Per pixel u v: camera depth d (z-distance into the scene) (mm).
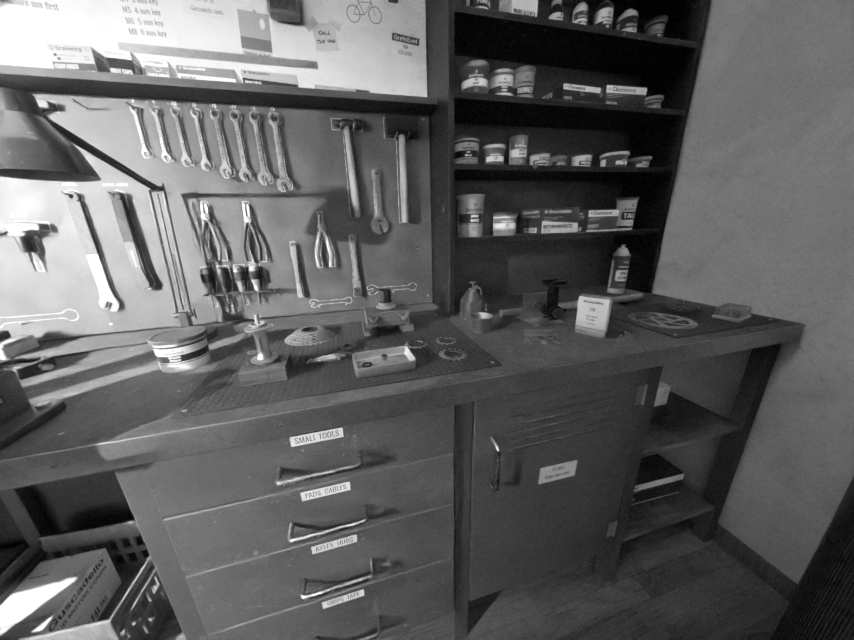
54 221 787
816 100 749
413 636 845
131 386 586
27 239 770
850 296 730
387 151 948
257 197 891
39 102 704
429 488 631
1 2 673
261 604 600
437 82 862
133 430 452
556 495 771
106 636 735
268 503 539
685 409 1005
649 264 1167
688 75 977
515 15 787
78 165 477
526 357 655
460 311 950
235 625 601
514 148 936
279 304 992
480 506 708
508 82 876
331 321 962
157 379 611
